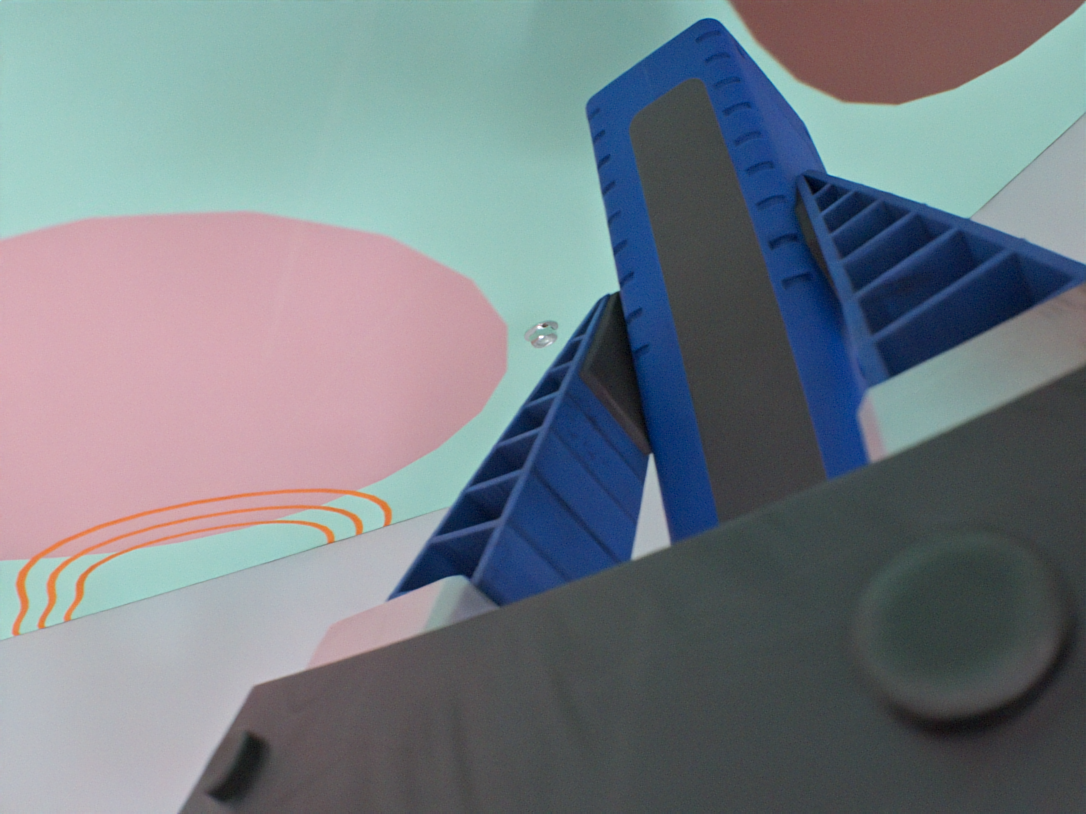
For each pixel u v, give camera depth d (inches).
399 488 21.61
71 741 18.59
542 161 9.13
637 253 4.31
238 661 21.91
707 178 4.00
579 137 8.92
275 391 12.14
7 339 7.16
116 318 8.06
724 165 3.92
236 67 5.56
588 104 4.98
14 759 17.48
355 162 7.63
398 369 13.55
